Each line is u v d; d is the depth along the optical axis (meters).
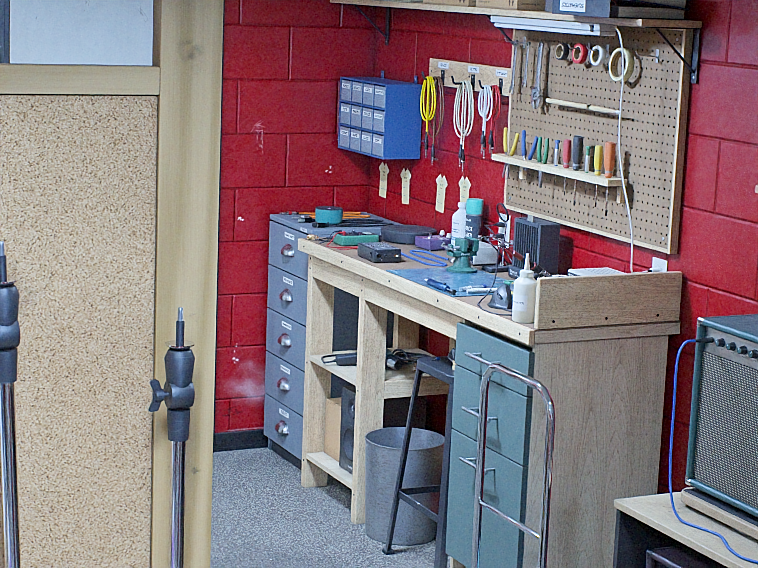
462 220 5.742
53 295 2.283
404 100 6.091
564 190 5.130
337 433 5.948
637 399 4.752
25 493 2.316
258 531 5.580
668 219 4.747
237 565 5.253
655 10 4.603
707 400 3.981
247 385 6.494
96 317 2.315
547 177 5.322
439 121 6.018
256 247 6.407
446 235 5.907
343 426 5.853
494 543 4.787
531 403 4.603
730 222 4.538
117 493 2.374
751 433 3.837
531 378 4.171
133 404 2.361
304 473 6.066
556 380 4.622
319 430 6.052
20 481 2.310
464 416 4.917
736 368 3.876
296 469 6.293
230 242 6.357
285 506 5.853
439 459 5.504
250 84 6.279
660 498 4.102
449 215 5.980
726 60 4.524
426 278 5.244
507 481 4.705
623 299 4.658
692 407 4.016
